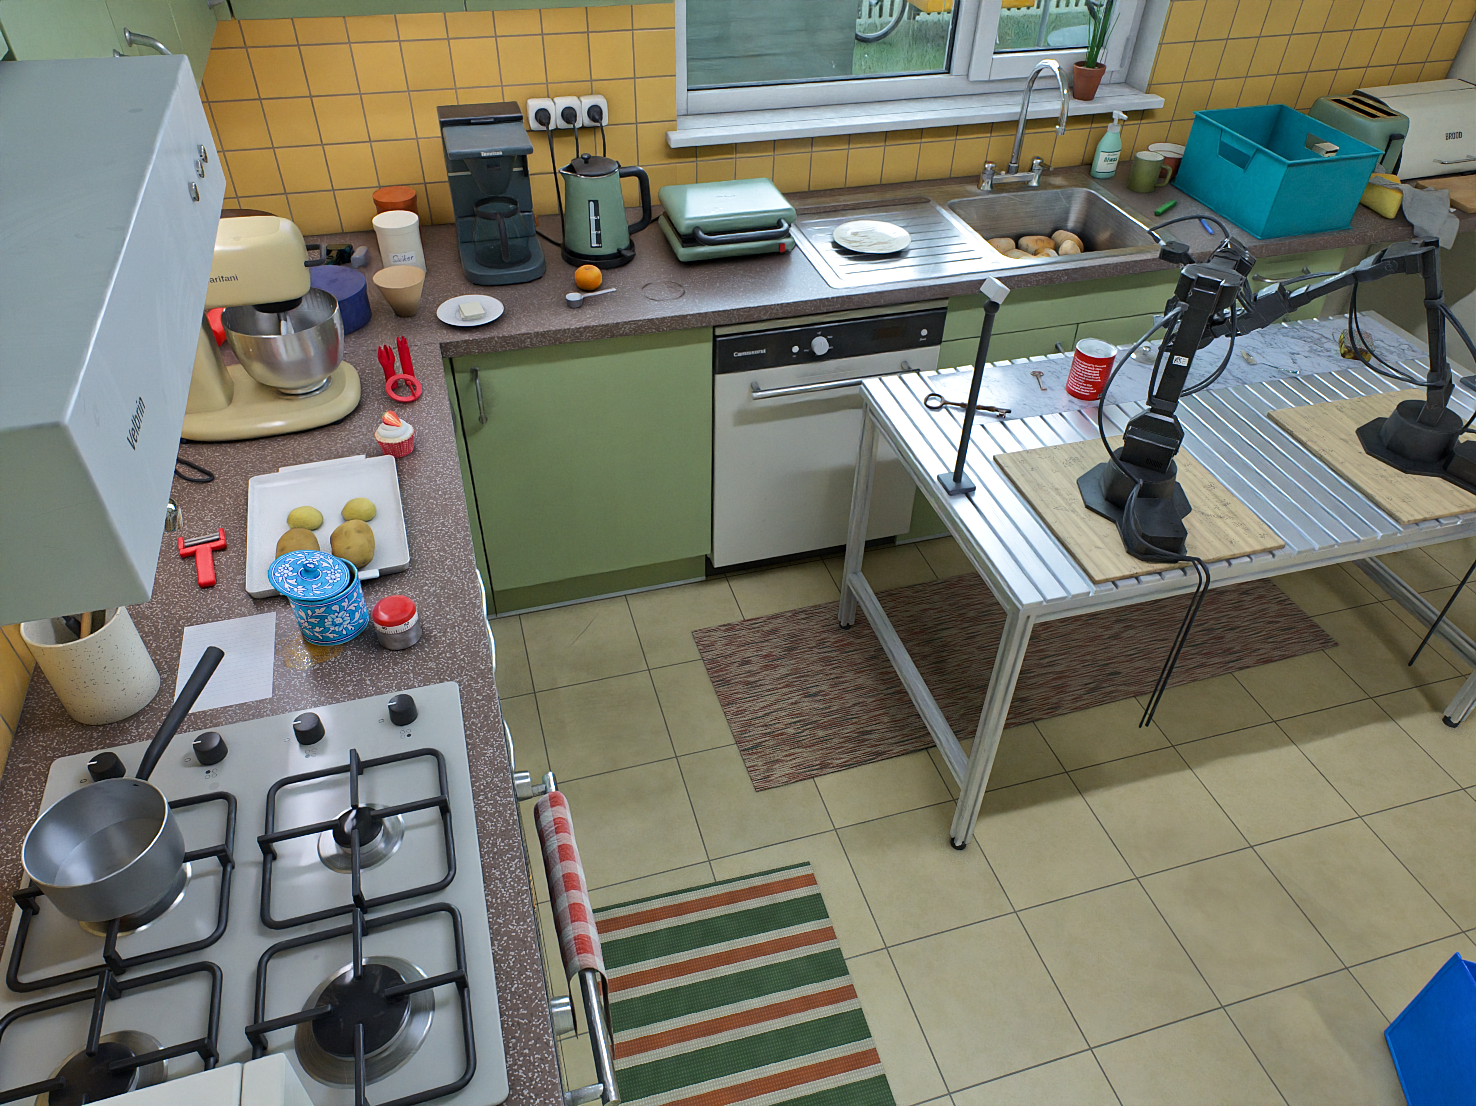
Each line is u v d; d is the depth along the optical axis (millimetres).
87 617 1378
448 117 2308
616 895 2232
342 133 2455
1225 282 1779
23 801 1303
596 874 2269
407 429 1870
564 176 2394
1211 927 2215
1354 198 2729
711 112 2784
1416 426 2124
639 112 2623
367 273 2435
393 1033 1066
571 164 2431
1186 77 3017
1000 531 1977
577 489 2596
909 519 2995
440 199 2615
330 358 1912
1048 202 2961
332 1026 1068
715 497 2730
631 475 2618
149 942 1160
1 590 521
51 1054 1067
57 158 717
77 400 498
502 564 2677
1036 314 2672
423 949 1161
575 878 1442
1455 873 2335
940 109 2865
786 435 2667
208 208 878
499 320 2281
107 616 1379
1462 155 3068
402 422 1868
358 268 2454
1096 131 3041
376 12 2039
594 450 2537
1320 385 2420
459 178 2391
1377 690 2751
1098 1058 1999
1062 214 2997
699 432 2595
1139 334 2819
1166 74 2991
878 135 2849
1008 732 2606
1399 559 3167
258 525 1720
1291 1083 1975
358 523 1651
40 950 1150
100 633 1323
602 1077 1246
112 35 1213
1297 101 3181
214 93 2330
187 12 1689
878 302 2459
